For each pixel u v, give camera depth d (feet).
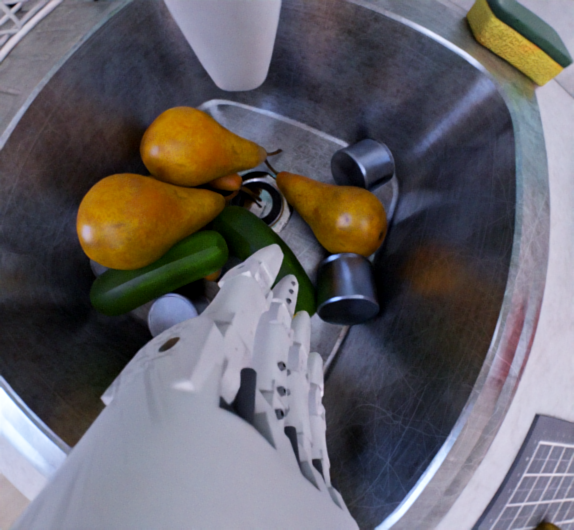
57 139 0.380
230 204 0.822
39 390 0.245
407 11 0.318
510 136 0.306
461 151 0.486
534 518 0.187
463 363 0.279
